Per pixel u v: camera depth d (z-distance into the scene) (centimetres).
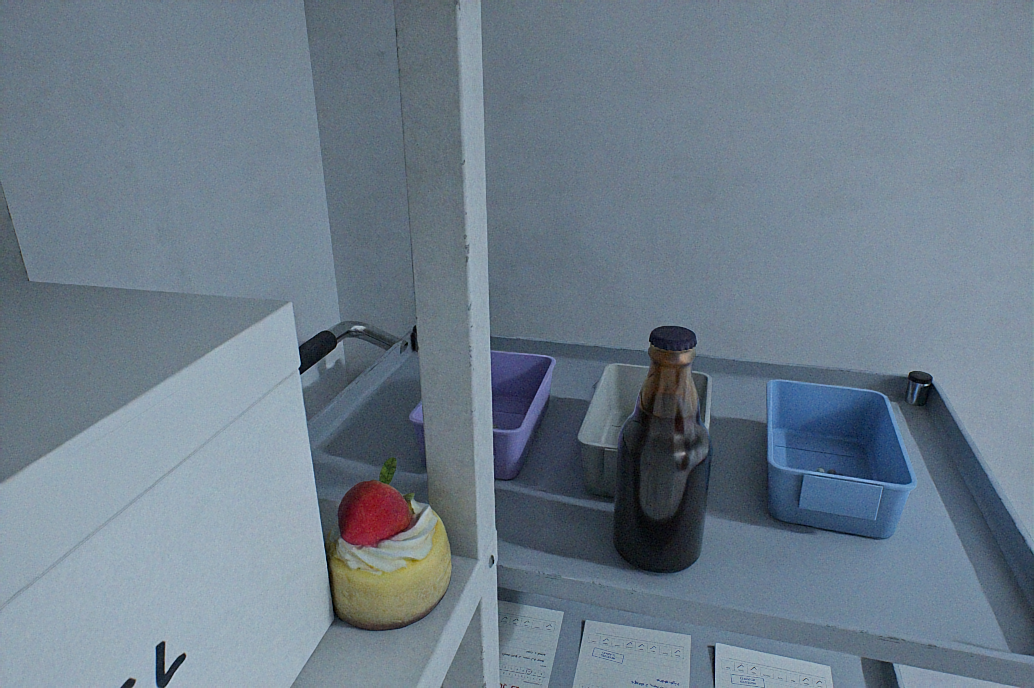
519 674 89.2
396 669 38.6
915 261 82.6
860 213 82.3
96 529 23.7
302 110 93.0
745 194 85.0
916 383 81.5
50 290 36.4
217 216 79.1
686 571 57.1
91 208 63.1
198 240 76.5
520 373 83.4
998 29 72.3
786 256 86.3
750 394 85.6
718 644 92.3
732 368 89.6
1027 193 76.9
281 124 88.9
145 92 67.7
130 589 25.5
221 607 31.0
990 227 79.1
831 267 85.4
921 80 75.7
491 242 96.3
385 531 40.7
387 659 39.2
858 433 74.4
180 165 72.9
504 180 92.5
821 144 80.7
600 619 97.6
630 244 91.1
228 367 29.9
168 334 30.6
